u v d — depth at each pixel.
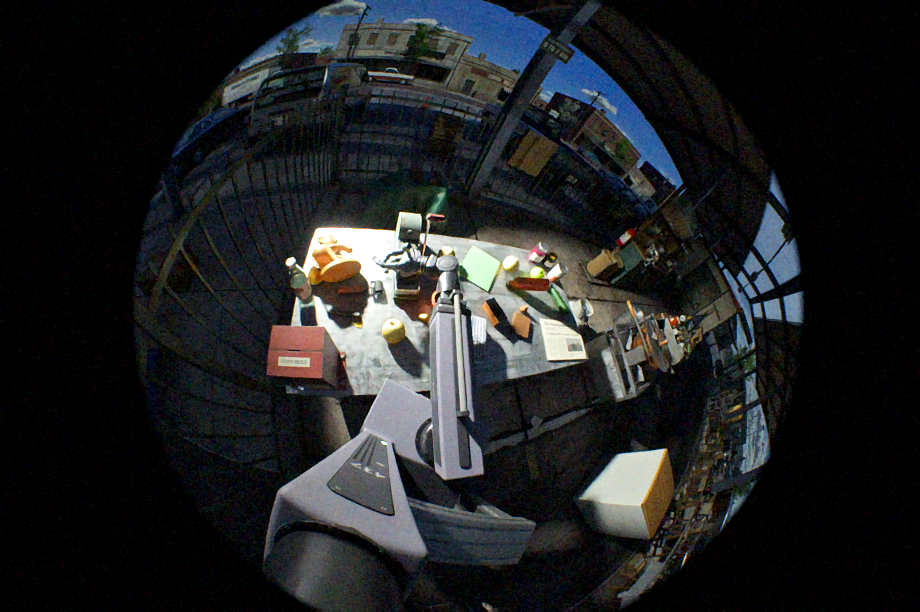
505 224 2.765
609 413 1.919
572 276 2.815
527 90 1.252
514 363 0.860
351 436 1.067
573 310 1.876
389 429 0.478
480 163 2.133
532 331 0.979
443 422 0.401
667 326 1.764
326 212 1.623
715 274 2.861
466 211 2.579
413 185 1.587
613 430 1.828
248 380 0.539
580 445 1.604
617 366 1.432
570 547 0.967
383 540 0.050
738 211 2.062
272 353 0.357
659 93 1.390
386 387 0.529
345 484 0.092
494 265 1.078
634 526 0.672
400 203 1.674
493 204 2.699
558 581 0.664
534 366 0.890
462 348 0.467
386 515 0.078
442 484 0.440
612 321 2.755
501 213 2.869
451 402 0.428
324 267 0.620
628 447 1.787
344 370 0.601
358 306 0.725
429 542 0.186
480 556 0.188
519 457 1.384
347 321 0.683
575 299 2.587
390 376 0.658
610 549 0.934
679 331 1.702
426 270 0.635
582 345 1.062
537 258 1.189
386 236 0.924
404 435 0.484
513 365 0.854
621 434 1.842
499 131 1.721
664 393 2.656
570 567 0.794
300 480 0.062
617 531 0.819
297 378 0.376
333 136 1.318
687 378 3.622
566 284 2.649
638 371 1.662
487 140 1.872
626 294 3.468
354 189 2.017
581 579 0.647
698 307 5.166
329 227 1.710
